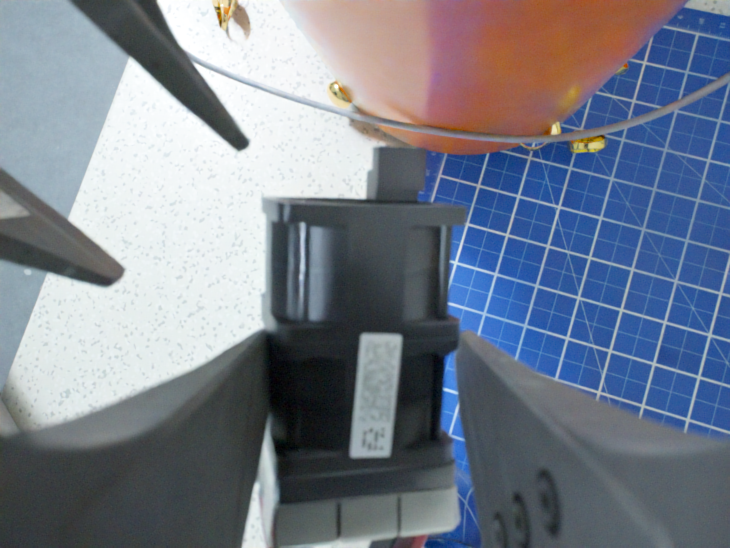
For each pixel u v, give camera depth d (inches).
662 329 14.32
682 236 14.51
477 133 12.29
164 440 2.84
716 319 14.21
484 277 14.92
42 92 50.03
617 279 14.56
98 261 5.35
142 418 2.98
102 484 2.32
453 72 9.03
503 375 3.97
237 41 16.50
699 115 14.79
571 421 3.00
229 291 15.72
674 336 14.27
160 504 2.84
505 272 14.88
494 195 15.12
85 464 2.18
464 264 15.01
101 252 5.55
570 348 14.50
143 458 2.60
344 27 8.54
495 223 15.04
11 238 4.53
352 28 8.42
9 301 48.25
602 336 14.45
